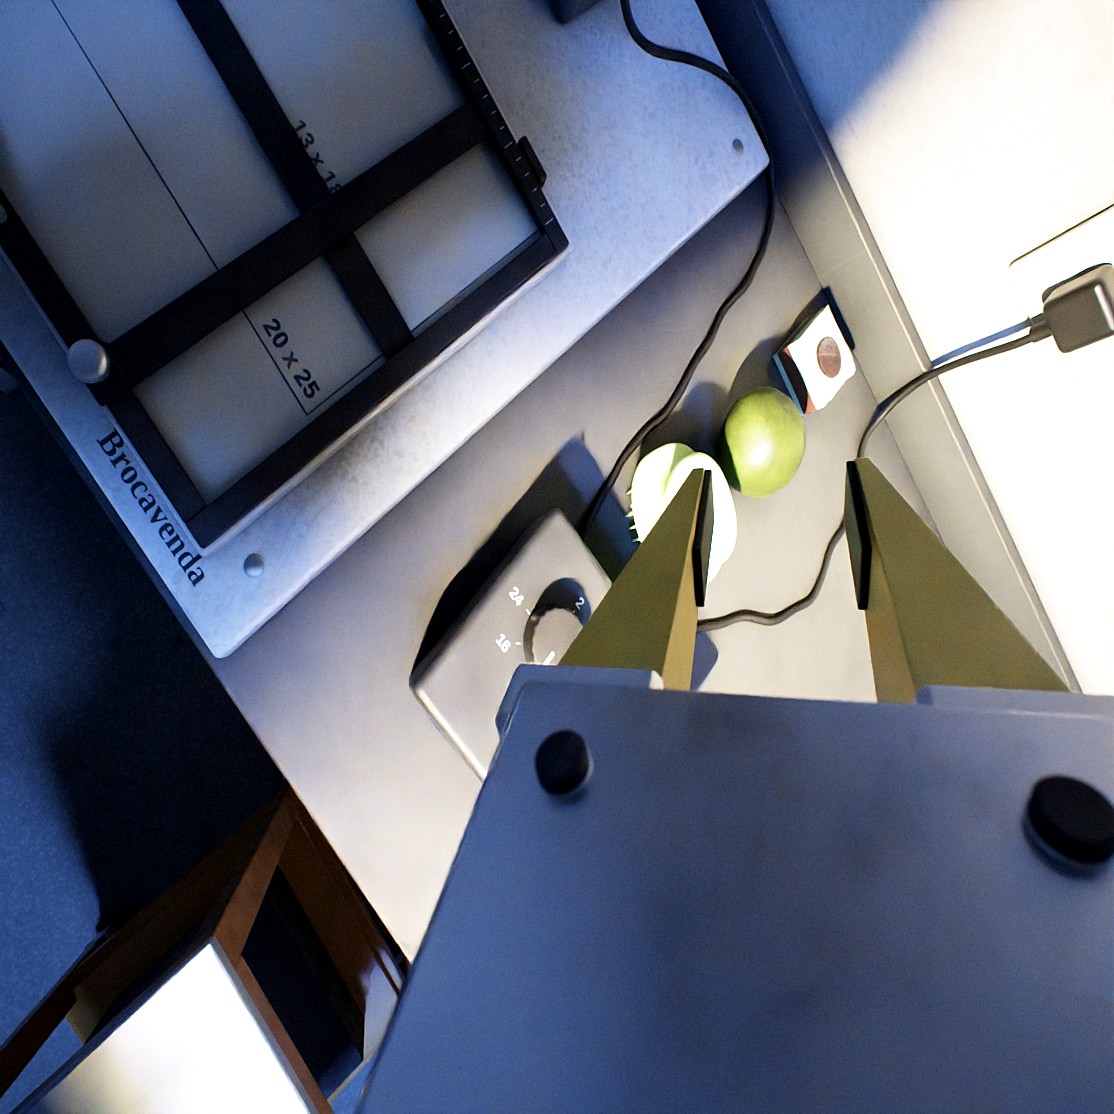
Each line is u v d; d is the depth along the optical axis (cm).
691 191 50.4
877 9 44.2
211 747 110.0
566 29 47.3
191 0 36.3
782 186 55.8
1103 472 47.7
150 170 35.4
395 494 40.6
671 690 6.9
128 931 87.5
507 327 44.1
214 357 35.9
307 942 88.6
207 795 109.3
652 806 5.8
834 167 51.5
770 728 6.2
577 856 5.6
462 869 5.8
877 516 12.2
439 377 42.1
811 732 6.1
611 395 49.4
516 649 38.7
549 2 46.3
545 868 5.6
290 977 84.2
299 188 37.8
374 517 40.2
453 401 42.4
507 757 6.7
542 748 6.4
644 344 50.8
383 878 41.2
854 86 48.1
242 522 36.0
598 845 5.7
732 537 44.2
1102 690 57.2
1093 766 5.2
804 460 56.0
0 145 33.0
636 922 5.1
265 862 67.3
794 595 54.6
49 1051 99.5
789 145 53.3
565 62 47.1
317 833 96.8
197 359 35.6
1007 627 9.0
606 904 5.2
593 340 49.2
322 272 38.3
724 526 44.0
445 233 41.3
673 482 42.8
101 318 34.1
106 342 33.1
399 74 40.8
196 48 36.6
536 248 42.4
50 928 100.5
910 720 5.9
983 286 47.9
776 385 55.4
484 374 43.3
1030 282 44.3
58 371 34.6
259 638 39.5
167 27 36.2
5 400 102.7
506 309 43.6
